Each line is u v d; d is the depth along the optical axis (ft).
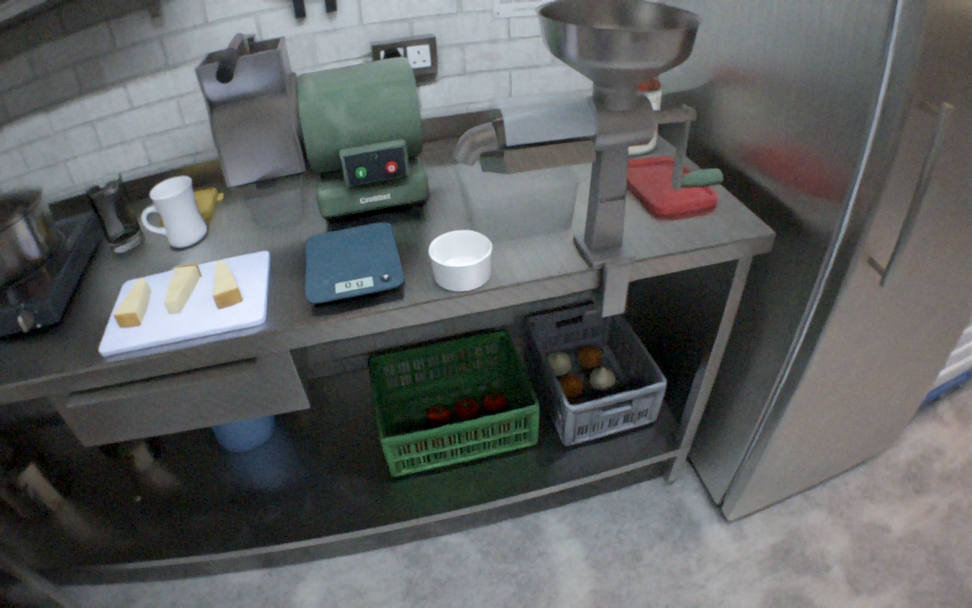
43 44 3.109
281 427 5.131
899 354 3.646
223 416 3.047
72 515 4.268
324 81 3.081
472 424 4.422
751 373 3.994
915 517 4.399
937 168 2.484
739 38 3.283
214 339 2.717
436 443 4.503
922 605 3.668
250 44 3.050
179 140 3.924
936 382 4.883
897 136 2.272
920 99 2.150
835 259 2.920
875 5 2.123
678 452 4.735
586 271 3.015
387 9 3.755
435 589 4.484
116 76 3.467
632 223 3.338
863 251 2.724
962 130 2.356
